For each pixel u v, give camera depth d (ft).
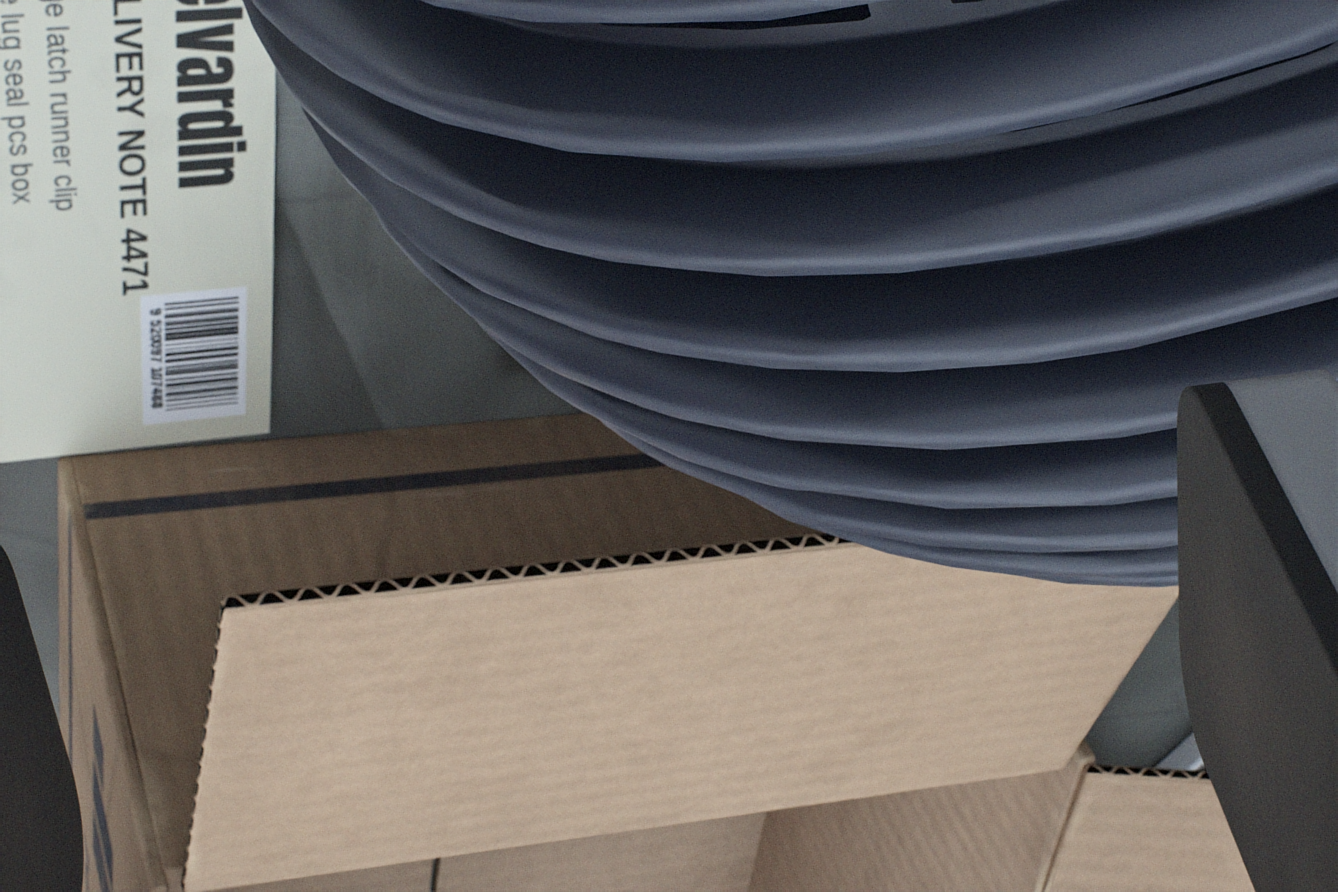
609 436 2.184
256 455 2.096
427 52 0.787
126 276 1.965
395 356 2.105
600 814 1.801
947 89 0.680
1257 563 0.373
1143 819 1.972
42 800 0.419
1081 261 0.734
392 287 2.059
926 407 0.780
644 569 1.545
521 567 1.522
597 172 0.782
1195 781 1.951
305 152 1.953
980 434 0.770
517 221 0.787
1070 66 0.667
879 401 0.789
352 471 2.097
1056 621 1.746
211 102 1.893
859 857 2.381
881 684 1.753
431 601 1.510
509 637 1.568
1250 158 0.678
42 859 0.414
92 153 1.888
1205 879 2.020
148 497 2.035
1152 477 0.783
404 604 1.504
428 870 2.498
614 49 0.749
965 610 1.698
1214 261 0.714
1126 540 0.828
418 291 2.070
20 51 1.819
